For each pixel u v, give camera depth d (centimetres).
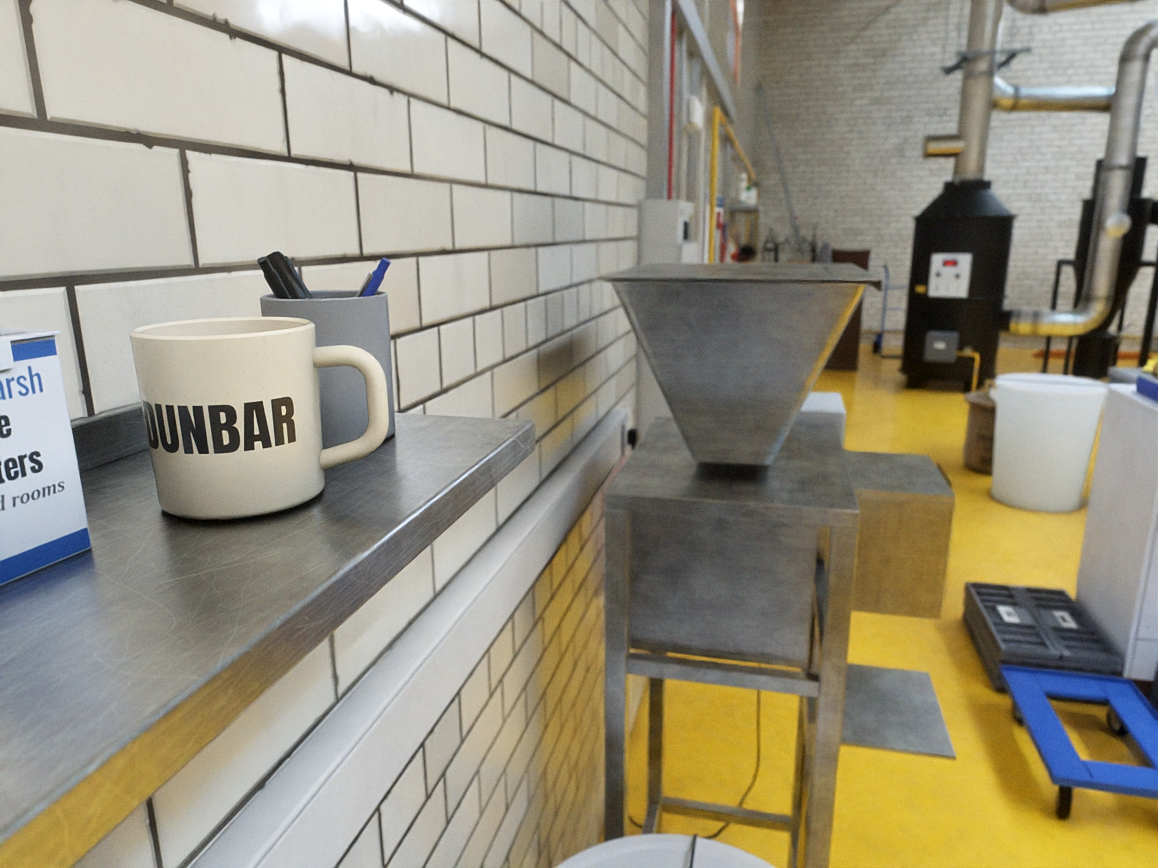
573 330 168.8
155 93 54.0
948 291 795.1
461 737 117.0
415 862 103.2
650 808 208.9
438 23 96.5
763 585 135.9
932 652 328.7
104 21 49.7
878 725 155.4
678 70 305.7
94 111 49.3
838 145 1133.0
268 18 65.2
